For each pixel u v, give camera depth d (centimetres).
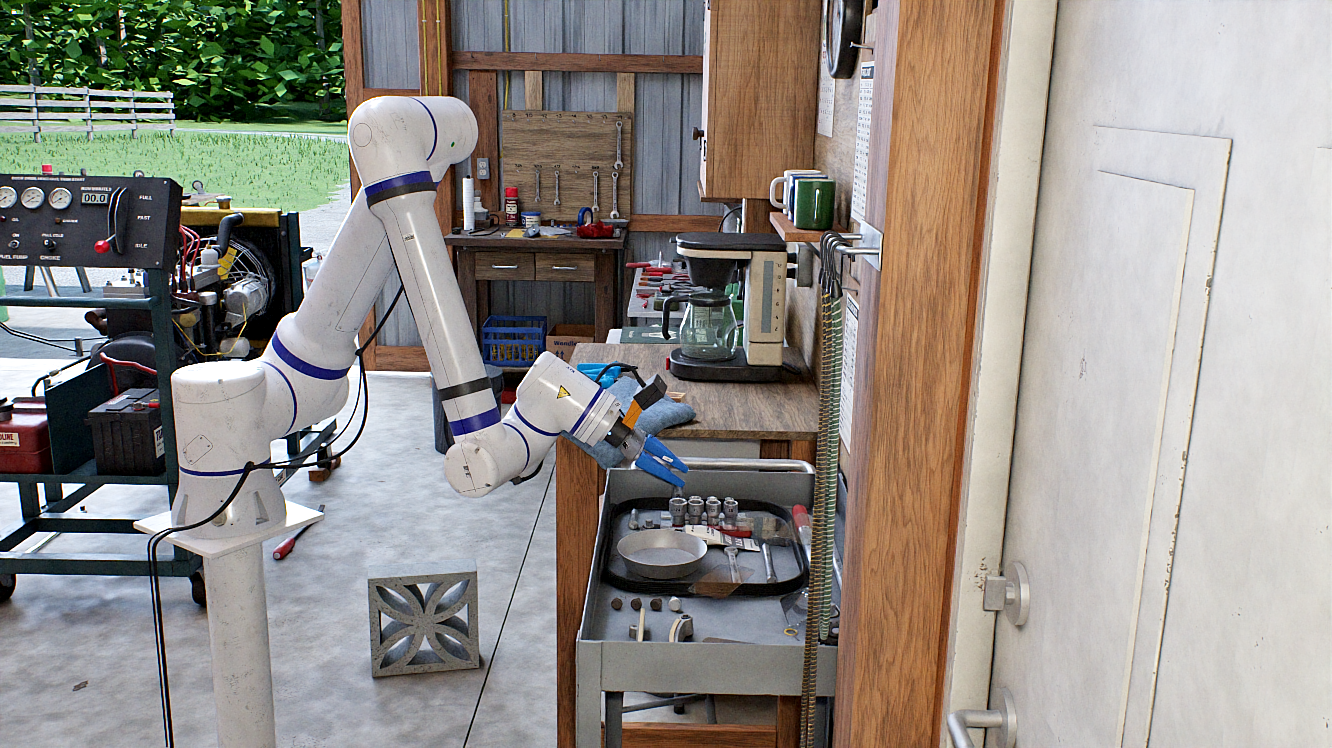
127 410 329.1
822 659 150.2
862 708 132.6
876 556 127.9
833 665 150.4
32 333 708.5
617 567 189.9
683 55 572.4
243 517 203.5
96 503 431.7
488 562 384.8
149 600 353.1
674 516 206.4
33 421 329.9
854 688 132.5
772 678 151.0
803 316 299.7
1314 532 61.1
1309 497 61.6
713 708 268.1
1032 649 109.2
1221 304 73.2
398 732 284.1
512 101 582.4
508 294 608.6
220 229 419.7
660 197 593.7
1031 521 110.2
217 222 436.5
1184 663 77.5
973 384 116.5
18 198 315.3
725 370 269.1
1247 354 69.8
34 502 364.7
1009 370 114.1
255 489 205.6
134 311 370.4
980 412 115.2
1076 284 98.4
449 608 309.7
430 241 186.2
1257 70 69.5
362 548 394.5
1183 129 79.3
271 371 211.8
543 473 473.2
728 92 281.5
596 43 574.9
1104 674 89.5
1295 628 62.8
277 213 436.1
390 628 312.9
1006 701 115.0
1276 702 64.6
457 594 313.9
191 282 374.4
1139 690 83.9
